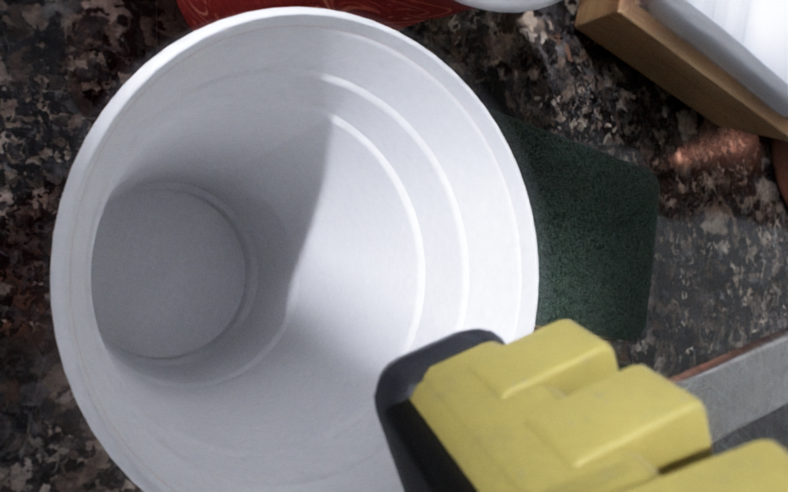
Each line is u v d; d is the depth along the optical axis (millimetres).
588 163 245
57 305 84
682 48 267
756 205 359
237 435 134
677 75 289
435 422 57
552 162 236
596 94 295
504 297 129
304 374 161
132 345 191
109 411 91
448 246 138
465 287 135
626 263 256
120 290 190
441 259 140
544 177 234
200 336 201
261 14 98
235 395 162
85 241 97
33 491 179
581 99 290
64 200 85
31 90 180
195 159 169
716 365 333
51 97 182
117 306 189
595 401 51
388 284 153
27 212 179
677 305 323
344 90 124
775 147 361
